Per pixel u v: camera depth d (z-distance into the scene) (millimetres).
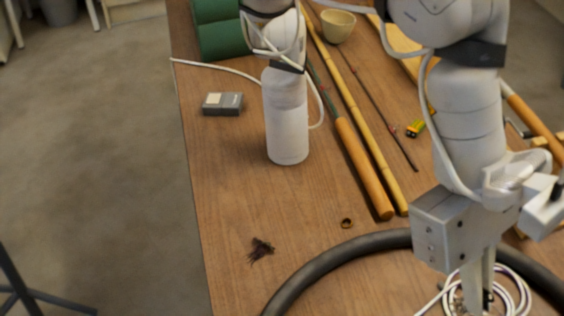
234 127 1331
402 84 1414
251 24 913
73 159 2463
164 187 2289
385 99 1372
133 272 1977
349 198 1136
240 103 1366
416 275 985
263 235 1081
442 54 506
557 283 902
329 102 1346
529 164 491
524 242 1016
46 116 2728
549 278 913
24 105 2821
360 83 1423
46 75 3022
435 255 544
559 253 988
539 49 2880
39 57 3184
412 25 456
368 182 1128
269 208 1132
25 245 2100
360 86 1418
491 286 615
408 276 985
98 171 2391
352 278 992
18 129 2668
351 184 1165
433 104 506
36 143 2572
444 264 537
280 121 1146
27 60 3174
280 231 1085
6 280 1976
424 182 1154
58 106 2783
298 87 1101
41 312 1779
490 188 477
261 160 1239
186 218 2154
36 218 2206
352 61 1506
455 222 520
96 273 1982
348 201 1130
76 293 1920
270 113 1145
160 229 2121
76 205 2246
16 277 1633
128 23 3388
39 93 2892
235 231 1093
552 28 3044
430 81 501
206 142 1298
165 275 1959
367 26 1643
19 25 3544
